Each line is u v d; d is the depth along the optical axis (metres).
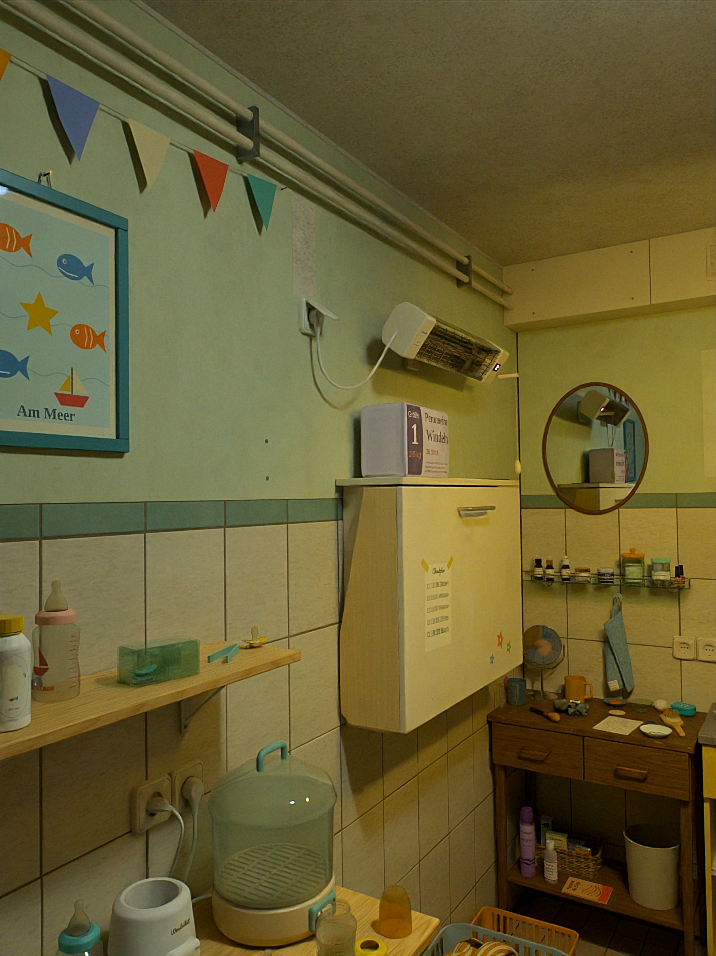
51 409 1.102
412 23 1.351
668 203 2.211
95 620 1.168
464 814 2.370
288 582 1.604
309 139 1.715
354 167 1.886
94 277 1.175
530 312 2.738
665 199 2.180
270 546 1.552
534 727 2.453
